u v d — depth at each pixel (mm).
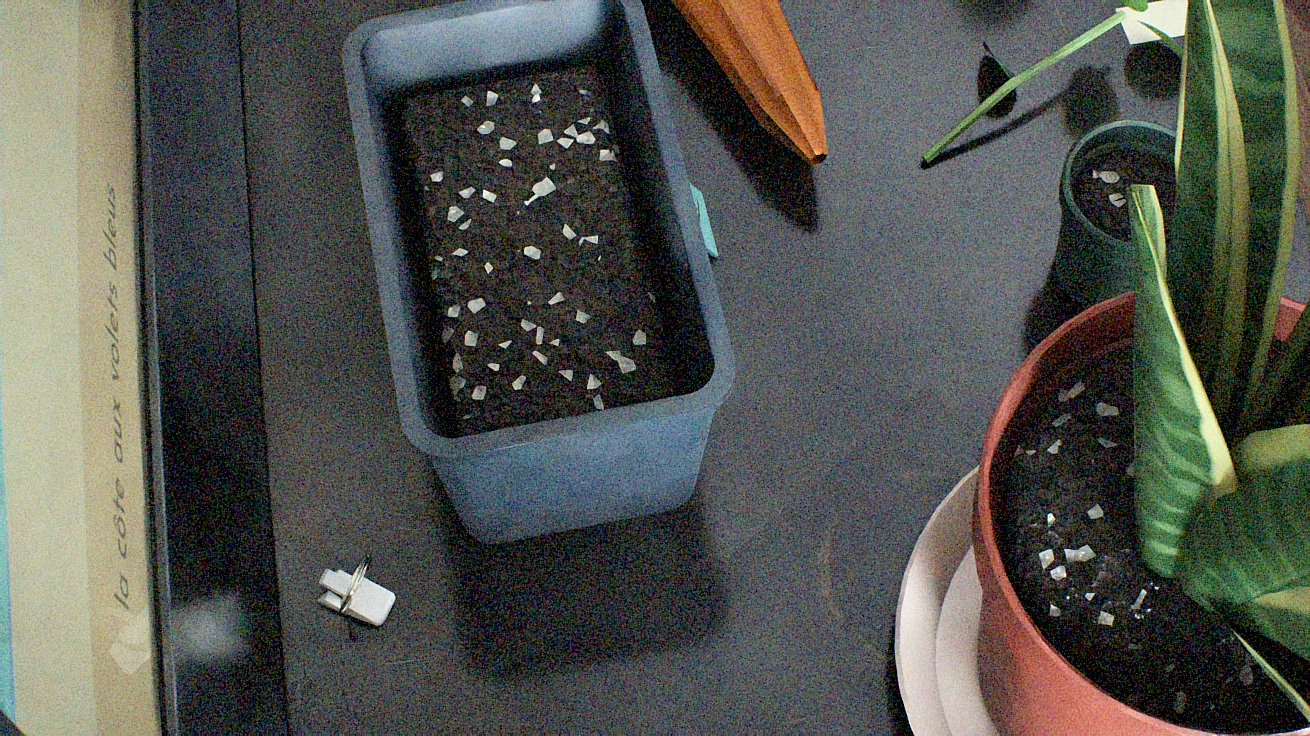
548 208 744
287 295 819
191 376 730
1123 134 781
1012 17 875
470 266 733
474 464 690
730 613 751
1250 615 553
